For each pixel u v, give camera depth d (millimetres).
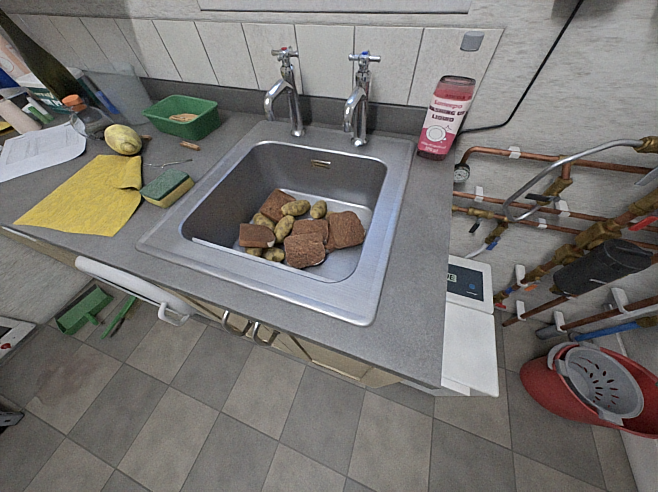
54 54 859
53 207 531
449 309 753
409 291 369
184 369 1135
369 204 694
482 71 488
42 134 739
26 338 1256
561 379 820
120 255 441
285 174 728
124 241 461
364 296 365
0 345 1159
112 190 557
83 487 910
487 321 726
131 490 897
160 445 970
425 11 455
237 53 629
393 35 490
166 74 760
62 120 794
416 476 879
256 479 895
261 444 955
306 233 623
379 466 899
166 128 678
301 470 904
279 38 567
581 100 480
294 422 991
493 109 541
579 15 398
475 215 753
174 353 1181
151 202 516
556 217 703
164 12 620
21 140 722
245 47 610
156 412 1038
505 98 518
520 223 762
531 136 558
